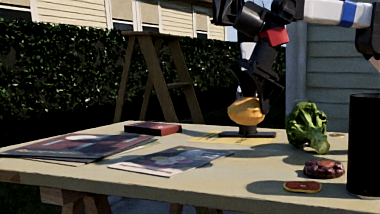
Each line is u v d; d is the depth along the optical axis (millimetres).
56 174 926
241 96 1331
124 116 5491
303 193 798
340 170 900
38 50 4147
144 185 849
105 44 5090
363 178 756
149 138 1298
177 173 918
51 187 936
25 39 4011
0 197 2897
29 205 2770
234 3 991
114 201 2864
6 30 3803
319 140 1090
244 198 778
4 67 3858
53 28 4273
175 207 1619
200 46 7317
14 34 3943
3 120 3887
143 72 5800
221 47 8098
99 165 1005
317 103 3033
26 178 954
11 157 1084
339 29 2857
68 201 957
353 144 761
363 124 735
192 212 2661
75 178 905
